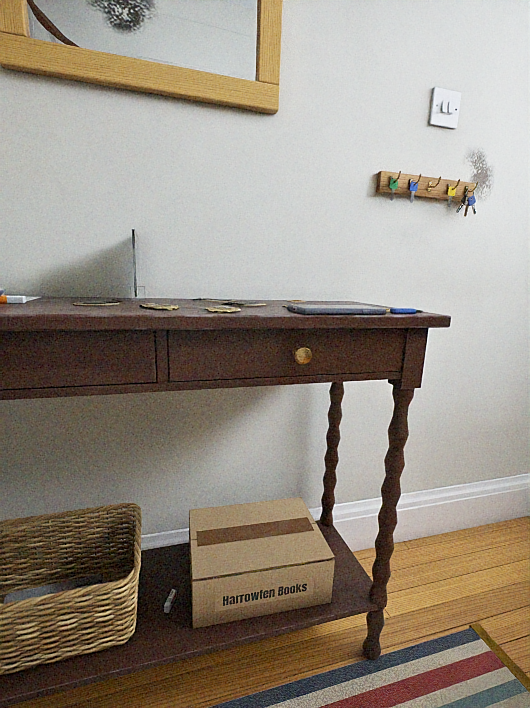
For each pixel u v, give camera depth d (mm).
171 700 746
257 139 837
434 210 1007
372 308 609
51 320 469
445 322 646
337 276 967
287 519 888
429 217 1007
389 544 768
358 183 928
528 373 1246
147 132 772
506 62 971
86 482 897
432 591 1031
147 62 724
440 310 1085
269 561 755
